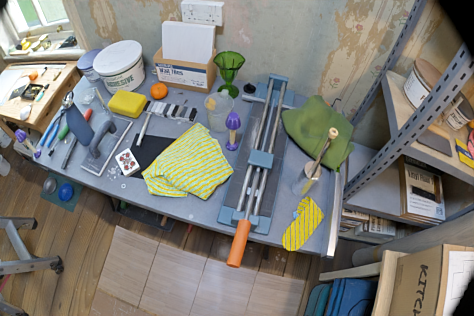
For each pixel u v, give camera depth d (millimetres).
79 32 896
